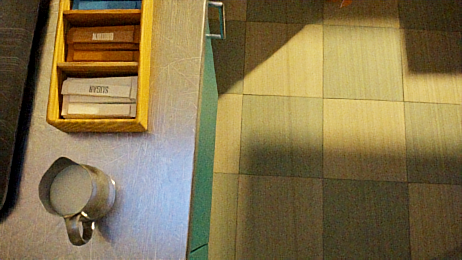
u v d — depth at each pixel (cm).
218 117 152.3
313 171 147.6
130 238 55.0
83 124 54.1
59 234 55.1
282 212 144.2
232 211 144.2
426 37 159.9
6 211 55.8
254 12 162.3
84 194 51.3
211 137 118.1
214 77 118.8
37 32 62.0
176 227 55.3
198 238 92.1
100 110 56.2
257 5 163.0
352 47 158.9
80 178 51.7
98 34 58.2
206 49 89.4
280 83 155.4
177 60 61.0
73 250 54.6
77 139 58.2
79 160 57.5
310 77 156.0
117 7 59.8
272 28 160.7
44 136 58.3
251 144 149.9
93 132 58.4
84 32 58.2
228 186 146.3
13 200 56.1
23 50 60.2
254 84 155.3
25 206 55.9
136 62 55.8
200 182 90.1
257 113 152.7
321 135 150.7
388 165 148.1
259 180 146.8
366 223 143.4
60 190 51.4
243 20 161.5
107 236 55.1
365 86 155.2
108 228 55.3
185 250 54.7
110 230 55.2
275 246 141.5
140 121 54.3
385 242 141.8
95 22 60.1
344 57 157.9
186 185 56.7
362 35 160.1
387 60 157.6
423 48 158.8
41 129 58.5
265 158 148.7
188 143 58.0
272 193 145.7
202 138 89.7
